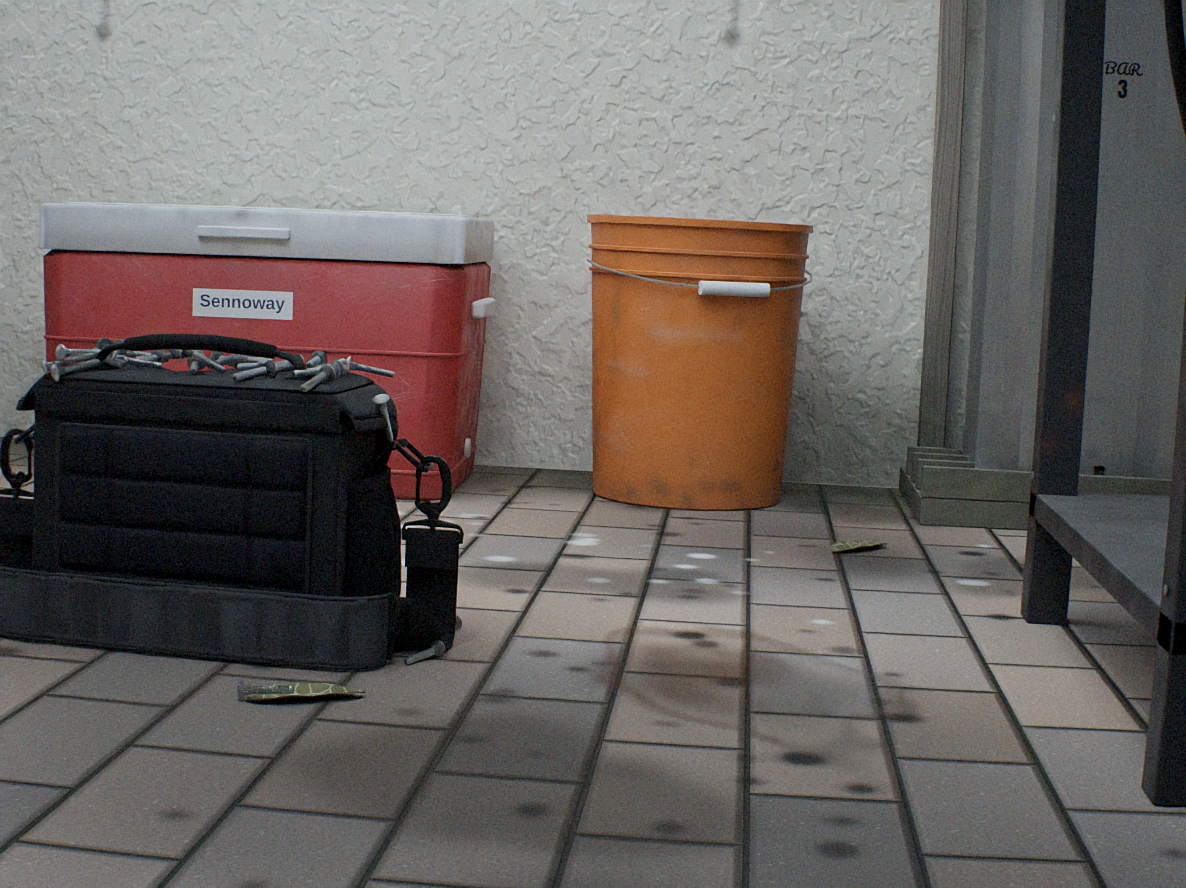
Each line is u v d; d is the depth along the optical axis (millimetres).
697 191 2595
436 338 2262
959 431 2597
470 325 2376
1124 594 1269
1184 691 1123
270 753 1180
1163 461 2261
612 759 1207
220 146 2651
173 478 1430
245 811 1059
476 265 2427
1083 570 1995
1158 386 2259
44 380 1445
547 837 1043
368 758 1182
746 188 2588
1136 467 2304
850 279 2588
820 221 2584
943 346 2532
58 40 2657
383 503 1495
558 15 2586
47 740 1174
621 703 1354
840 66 2557
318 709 1295
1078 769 1216
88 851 971
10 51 2666
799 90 2566
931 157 2559
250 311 2268
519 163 2614
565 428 2649
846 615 1707
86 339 2285
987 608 1764
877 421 2607
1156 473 2264
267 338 2273
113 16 2645
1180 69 1147
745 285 2265
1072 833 1077
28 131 2676
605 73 2589
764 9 2558
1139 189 2271
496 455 2663
